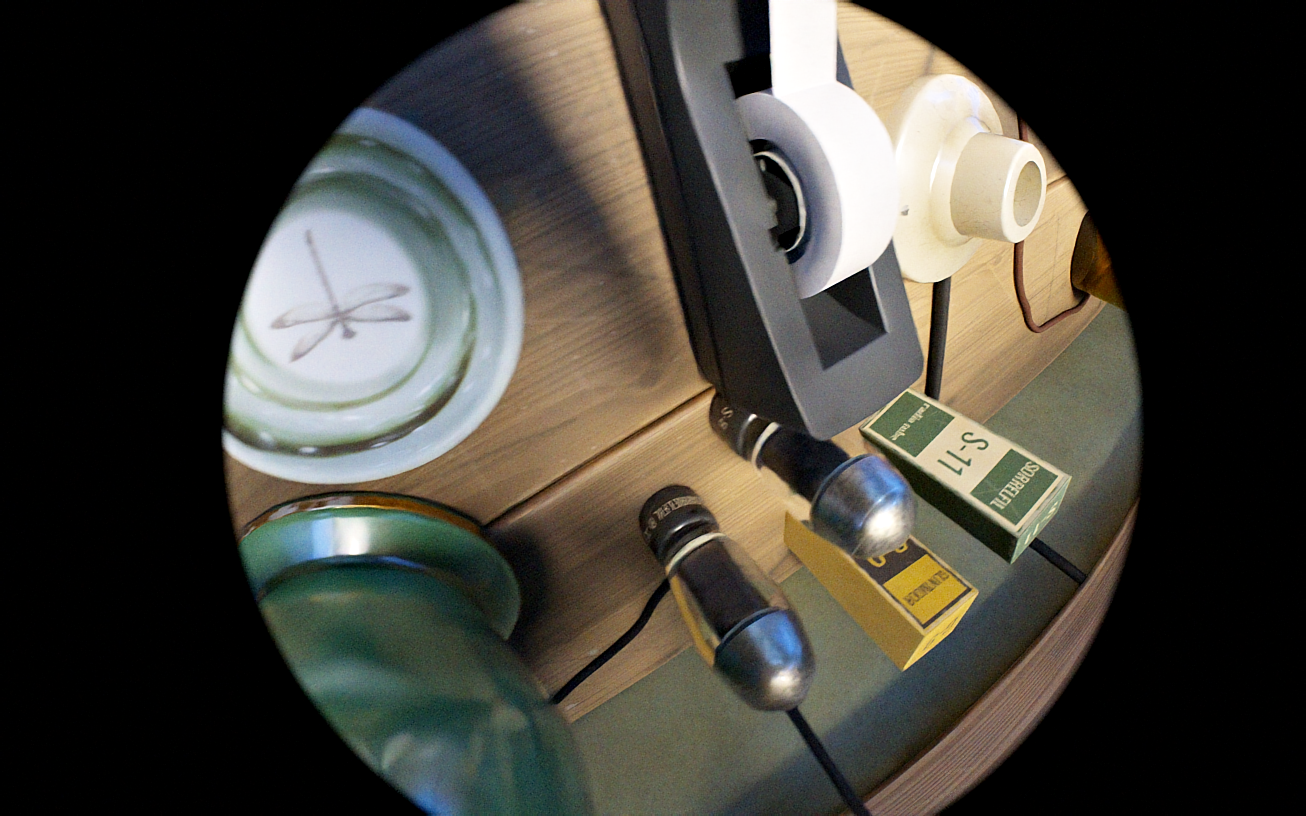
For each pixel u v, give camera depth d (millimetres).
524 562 177
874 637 210
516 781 77
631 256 132
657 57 81
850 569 211
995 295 248
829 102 81
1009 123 176
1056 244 259
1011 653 220
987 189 139
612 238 126
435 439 110
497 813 67
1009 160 129
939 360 237
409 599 110
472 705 83
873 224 91
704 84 83
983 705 192
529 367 135
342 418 105
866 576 200
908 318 124
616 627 236
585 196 116
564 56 94
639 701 278
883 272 117
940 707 216
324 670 70
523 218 112
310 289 88
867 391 124
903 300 122
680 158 96
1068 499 271
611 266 131
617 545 199
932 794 170
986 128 146
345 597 99
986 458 195
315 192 77
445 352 111
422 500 140
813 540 236
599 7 90
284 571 108
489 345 109
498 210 108
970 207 149
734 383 138
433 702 77
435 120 89
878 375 124
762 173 100
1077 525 256
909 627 180
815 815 198
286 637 76
